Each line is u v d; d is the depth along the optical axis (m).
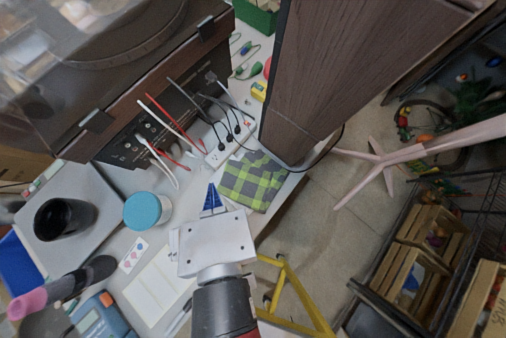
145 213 0.358
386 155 0.871
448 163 1.222
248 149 0.468
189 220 0.431
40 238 0.305
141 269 0.400
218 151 0.445
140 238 0.418
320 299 1.002
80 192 0.406
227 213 0.254
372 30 0.108
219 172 0.448
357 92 0.155
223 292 0.156
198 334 0.135
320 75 0.168
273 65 0.199
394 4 0.091
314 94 0.195
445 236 0.915
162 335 0.363
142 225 0.352
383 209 1.139
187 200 0.444
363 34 0.114
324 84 0.174
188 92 0.348
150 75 0.229
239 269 0.194
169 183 0.456
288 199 1.168
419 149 0.686
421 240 0.824
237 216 0.247
